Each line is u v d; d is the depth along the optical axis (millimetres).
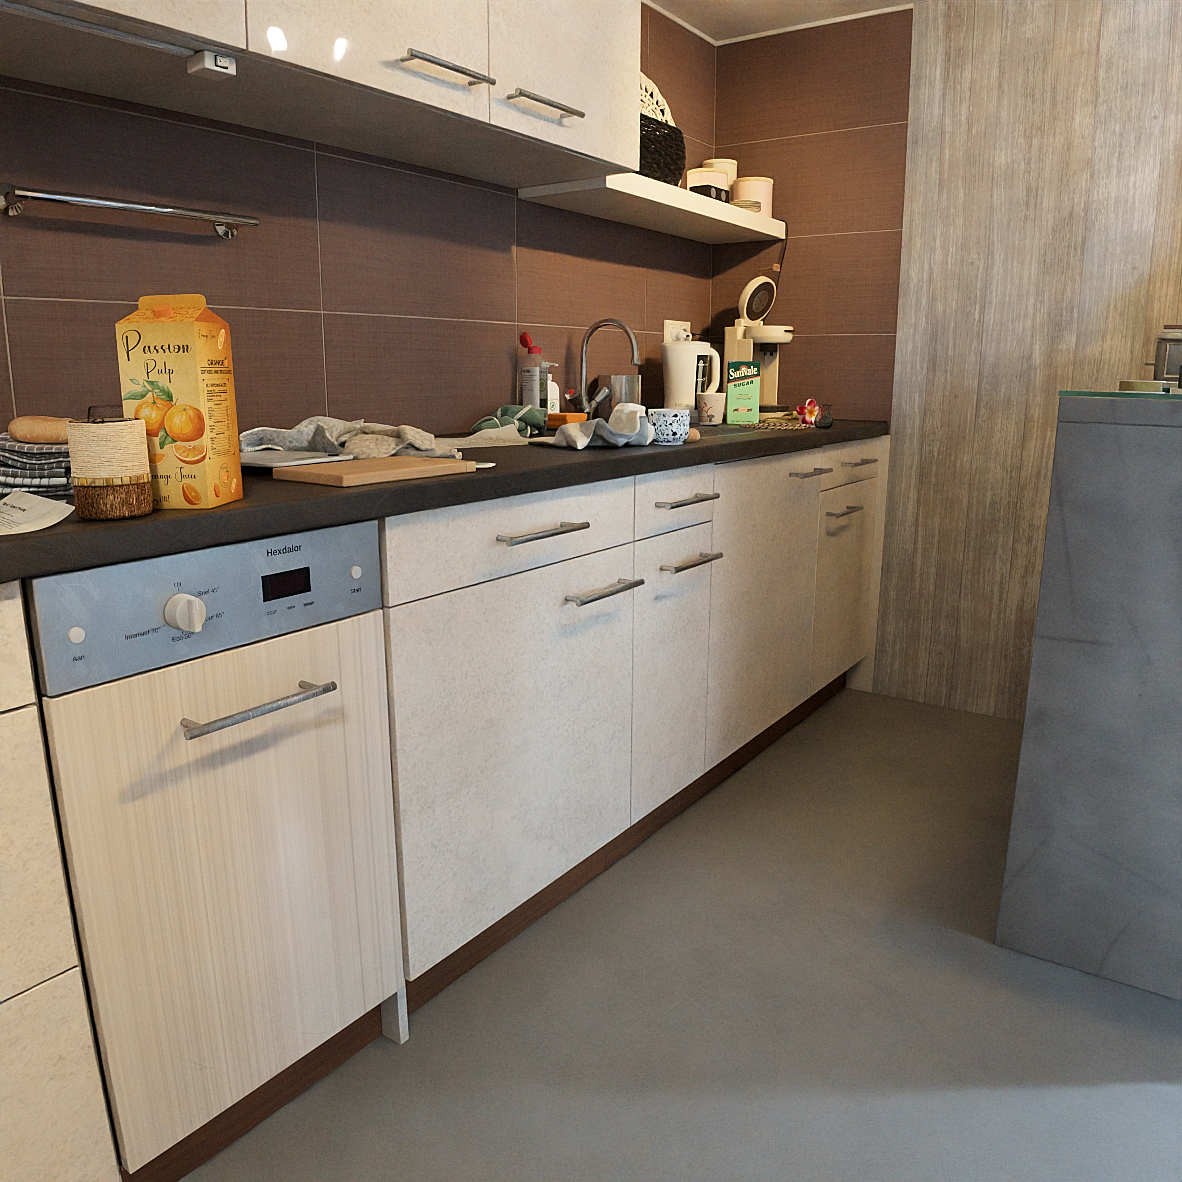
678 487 1832
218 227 1585
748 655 2214
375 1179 1153
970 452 2668
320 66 1315
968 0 2436
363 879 1264
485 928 1506
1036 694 1527
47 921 904
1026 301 2505
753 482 2110
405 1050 1389
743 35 2808
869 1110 1268
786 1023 1450
